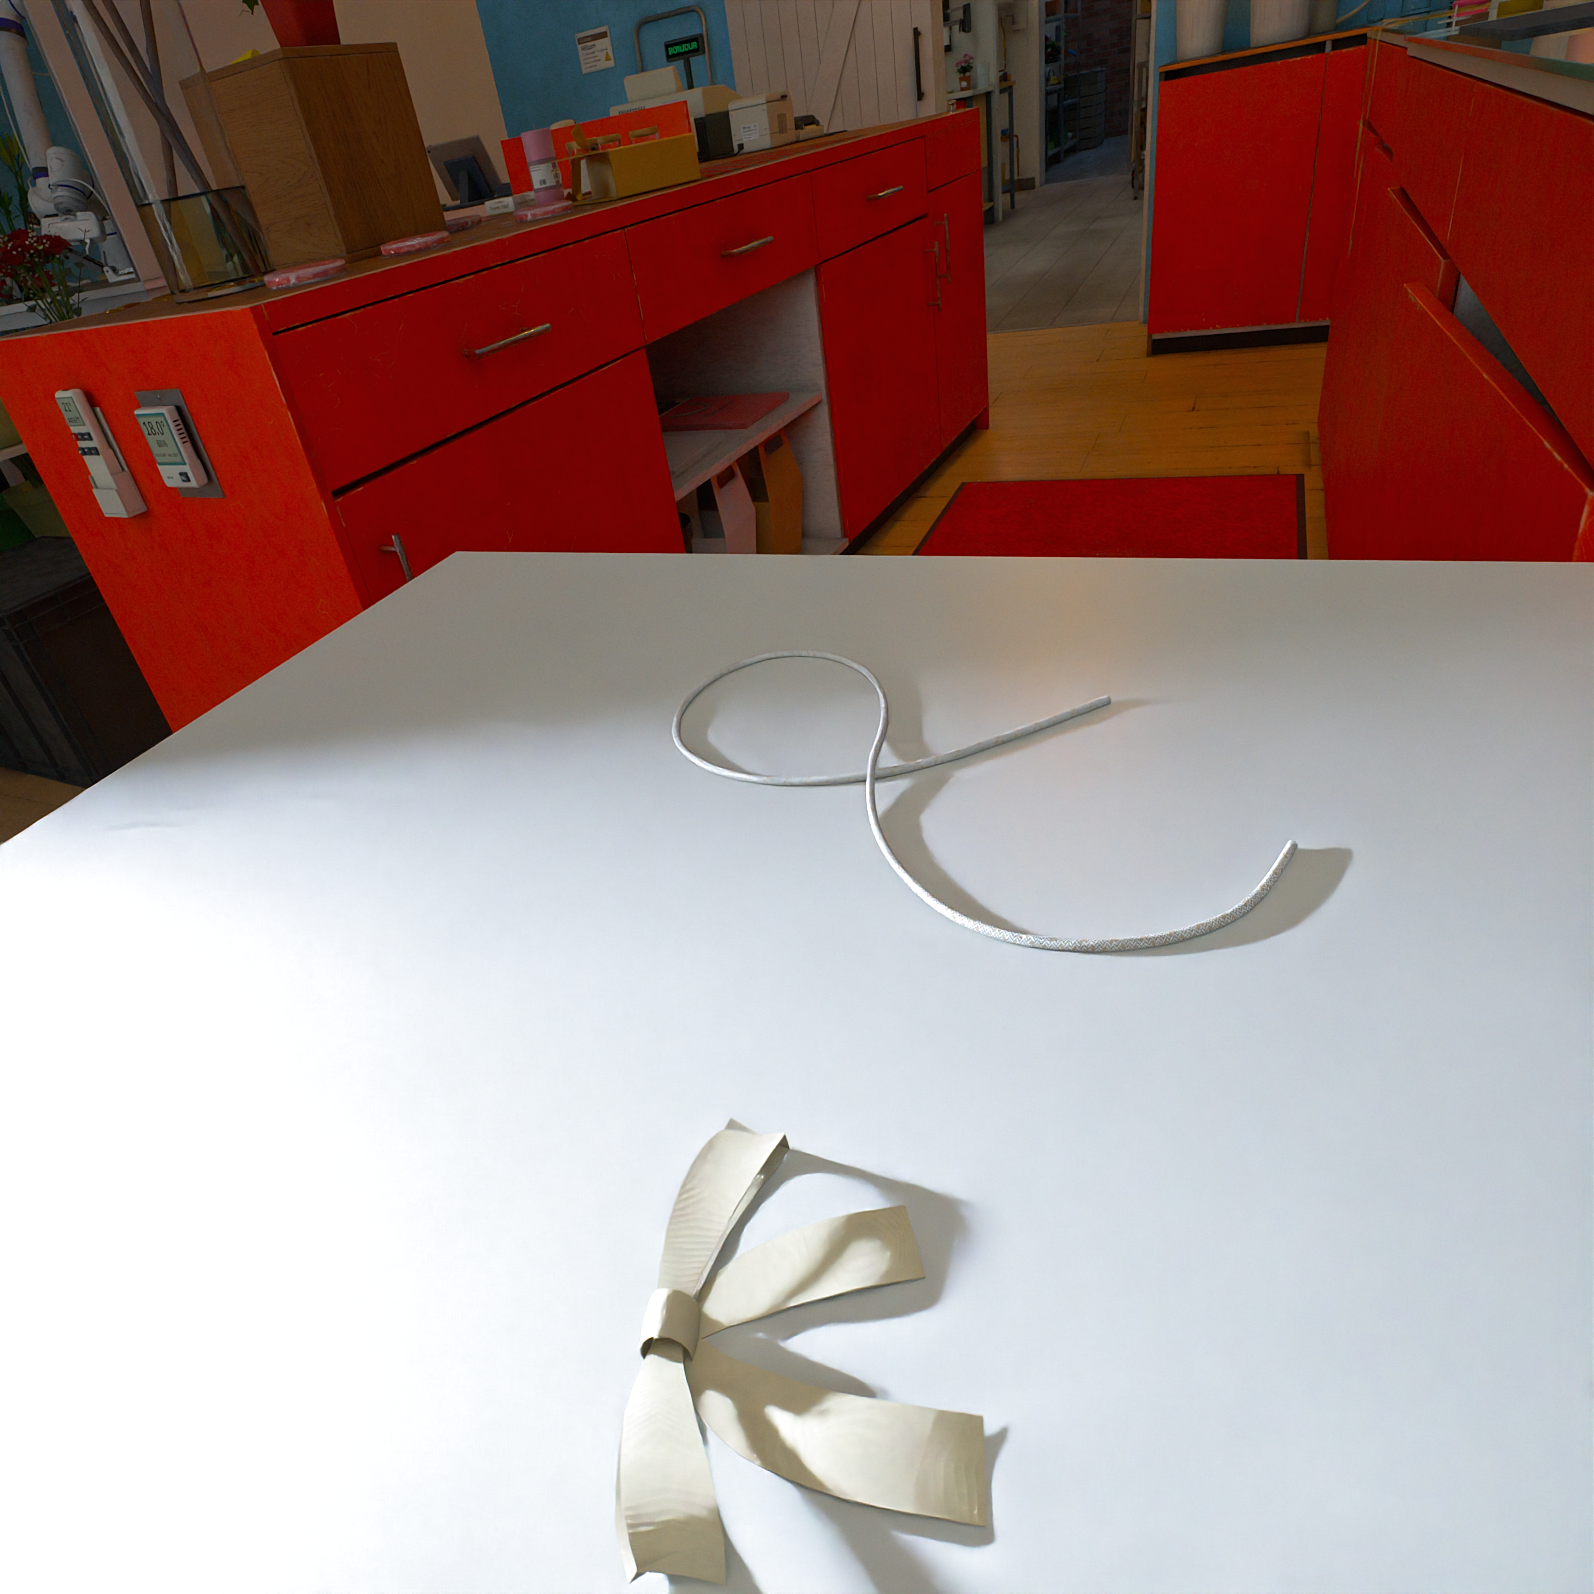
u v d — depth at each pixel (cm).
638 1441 21.4
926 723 45.9
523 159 312.8
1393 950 30.5
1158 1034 29.4
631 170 180.4
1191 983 30.7
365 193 154.3
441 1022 34.9
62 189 322.1
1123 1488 20.3
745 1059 31.2
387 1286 26.8
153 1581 21.8
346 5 336.1
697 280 186.9
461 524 143.3
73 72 261.5
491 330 143.7
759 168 200.9
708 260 189.3
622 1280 25.8
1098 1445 21.0
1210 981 30.7
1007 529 272.1
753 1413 22.5
